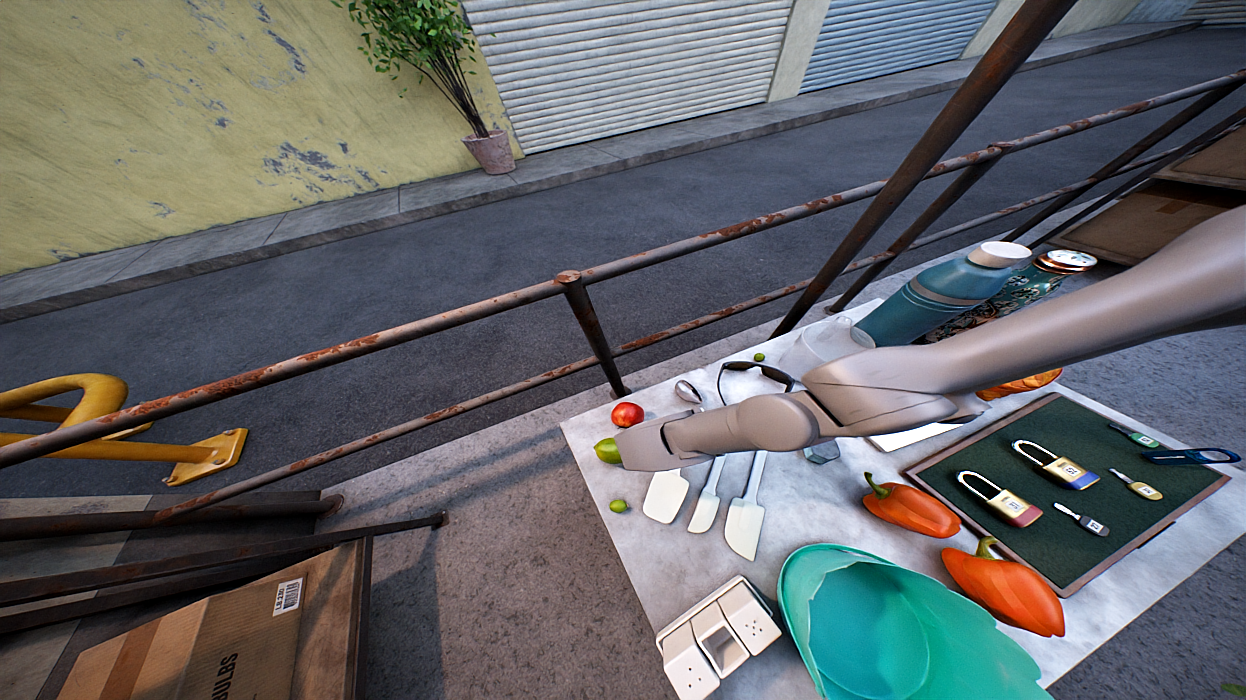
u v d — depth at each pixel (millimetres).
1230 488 395
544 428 1121
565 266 1916
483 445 1100
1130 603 335
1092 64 4023
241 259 2480
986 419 491
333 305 1900
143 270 2362
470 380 1331
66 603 520
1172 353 1051
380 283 2030
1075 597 343
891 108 3622
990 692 268
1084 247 1306
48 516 544
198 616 476
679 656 301
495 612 768
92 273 2440
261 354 1630
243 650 492
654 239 2031
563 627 734
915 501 370
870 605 354
